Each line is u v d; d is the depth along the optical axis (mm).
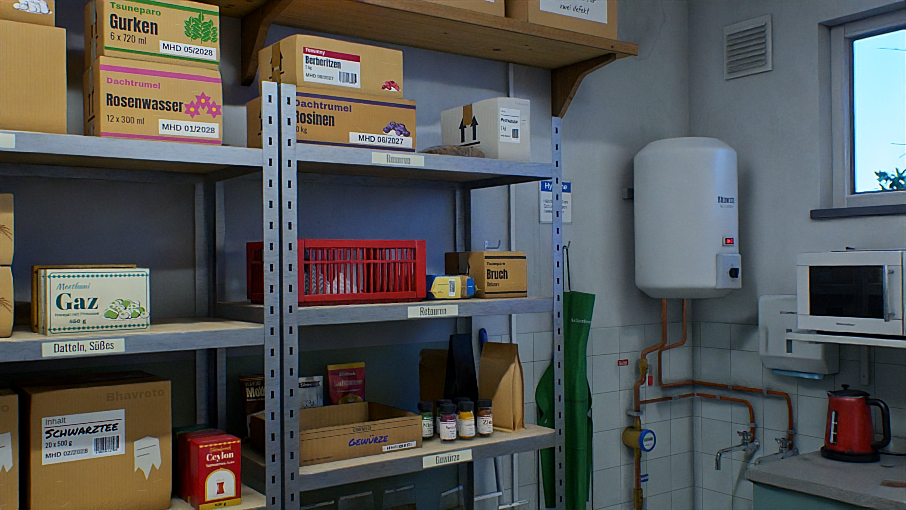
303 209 2593
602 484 3306
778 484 2609
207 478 1947
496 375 2542
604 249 3335
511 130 2526
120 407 1895
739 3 3428
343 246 2171
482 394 2580
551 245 3175
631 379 3407
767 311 3198
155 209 2336
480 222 2984
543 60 3031
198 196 2395
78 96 2225
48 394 1808
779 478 2606
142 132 1941
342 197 2670
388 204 2767
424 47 2832
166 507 1954
